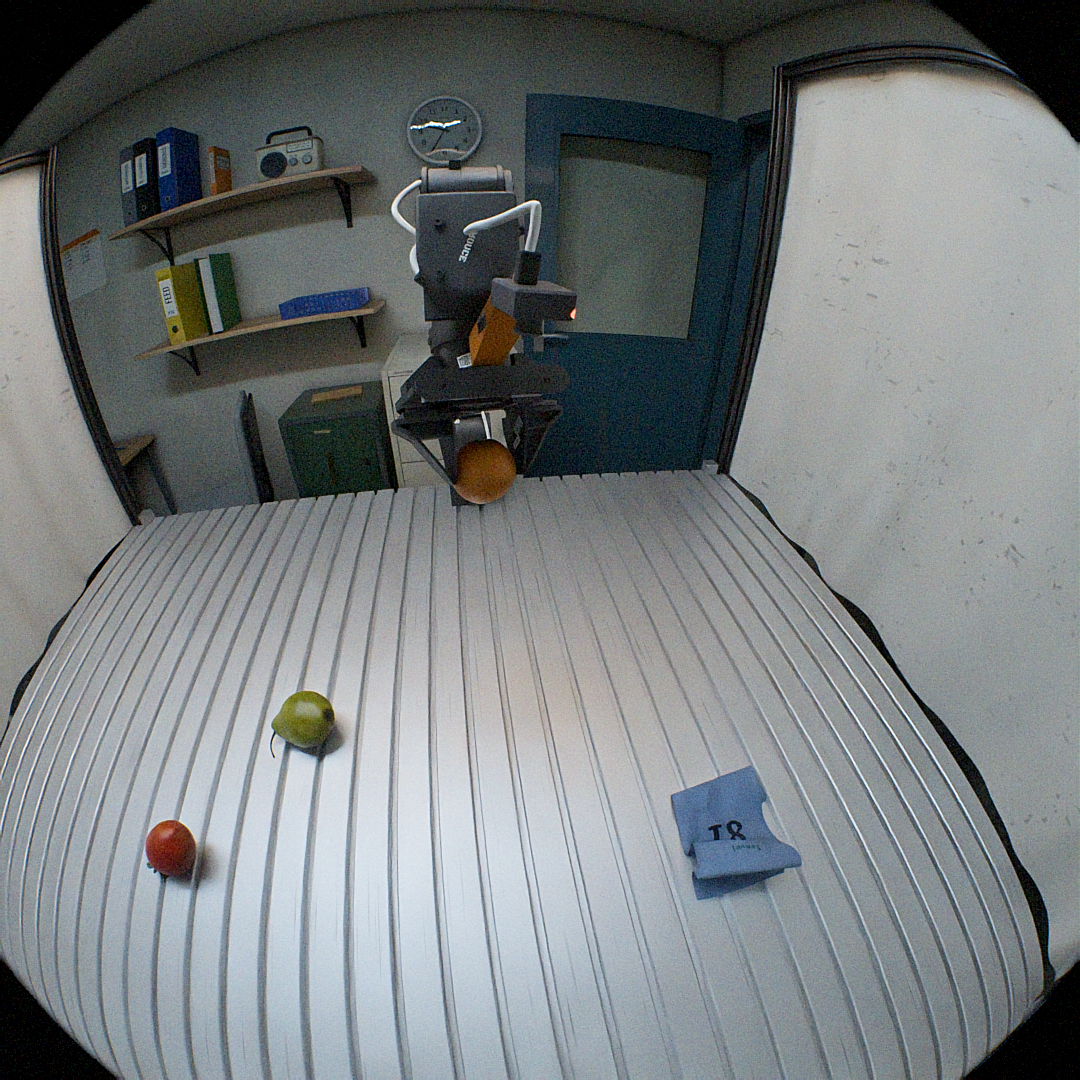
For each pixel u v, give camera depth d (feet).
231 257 4.616
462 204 0.700
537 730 1.651
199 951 0.841
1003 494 1.230
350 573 2.342
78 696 1.503
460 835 1.313
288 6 2.056
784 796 1.393
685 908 1.116
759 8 2.301
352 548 2.517
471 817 1.367
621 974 0.960
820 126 1.557
